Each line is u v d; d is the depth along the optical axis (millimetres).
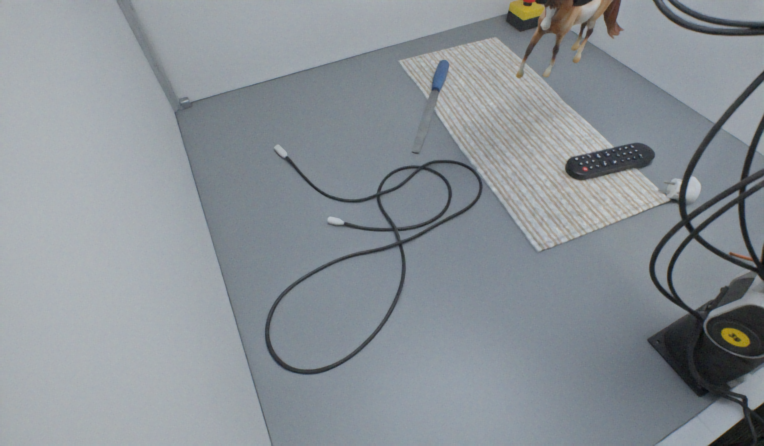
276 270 659
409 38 1082
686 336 537
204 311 437
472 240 693
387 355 574
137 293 270
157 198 430
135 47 713
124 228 295
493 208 735
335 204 743
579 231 698
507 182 768
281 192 761
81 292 200
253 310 617
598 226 704
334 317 609
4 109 197
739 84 807
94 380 181
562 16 568
